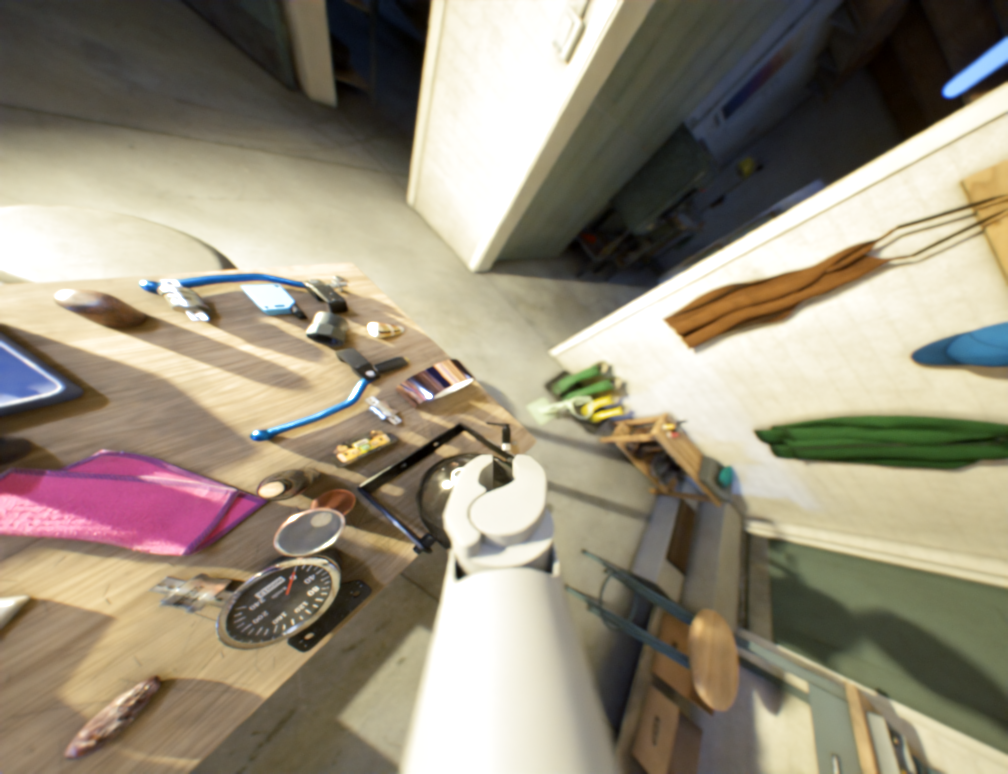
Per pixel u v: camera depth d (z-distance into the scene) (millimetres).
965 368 781
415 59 2350
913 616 1099
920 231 664
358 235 1306
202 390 268
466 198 1345
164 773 185
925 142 578
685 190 1657
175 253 470
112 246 427
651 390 1536
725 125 2074
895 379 888
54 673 177
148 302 270
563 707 67
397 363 376
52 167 787
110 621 194
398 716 761
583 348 1612
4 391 204
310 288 345
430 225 1624
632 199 1844
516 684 70
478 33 878
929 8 1534
